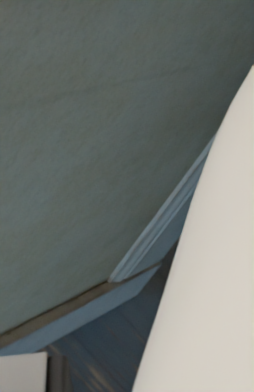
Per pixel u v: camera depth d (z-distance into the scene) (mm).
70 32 681
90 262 1239
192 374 57
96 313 1428
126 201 1139
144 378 70
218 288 62
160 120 994
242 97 83
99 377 1665
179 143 1114
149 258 1428
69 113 797
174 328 67
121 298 1479
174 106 992
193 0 804
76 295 1325
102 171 983
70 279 1231
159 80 897
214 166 82
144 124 965
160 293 1523
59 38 675
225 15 891
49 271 1128
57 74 720
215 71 1002
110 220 1152
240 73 1076
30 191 873
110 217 1142
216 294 62
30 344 1267
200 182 86
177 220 1367
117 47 764
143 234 1324
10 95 688
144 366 73
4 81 664
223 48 962
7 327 1185
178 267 78
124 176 1054
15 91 689
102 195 1048
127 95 865
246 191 68
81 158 905
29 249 1005
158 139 1041
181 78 939
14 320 1184
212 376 54
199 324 61
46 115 765
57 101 760
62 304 1301
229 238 66
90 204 1041
